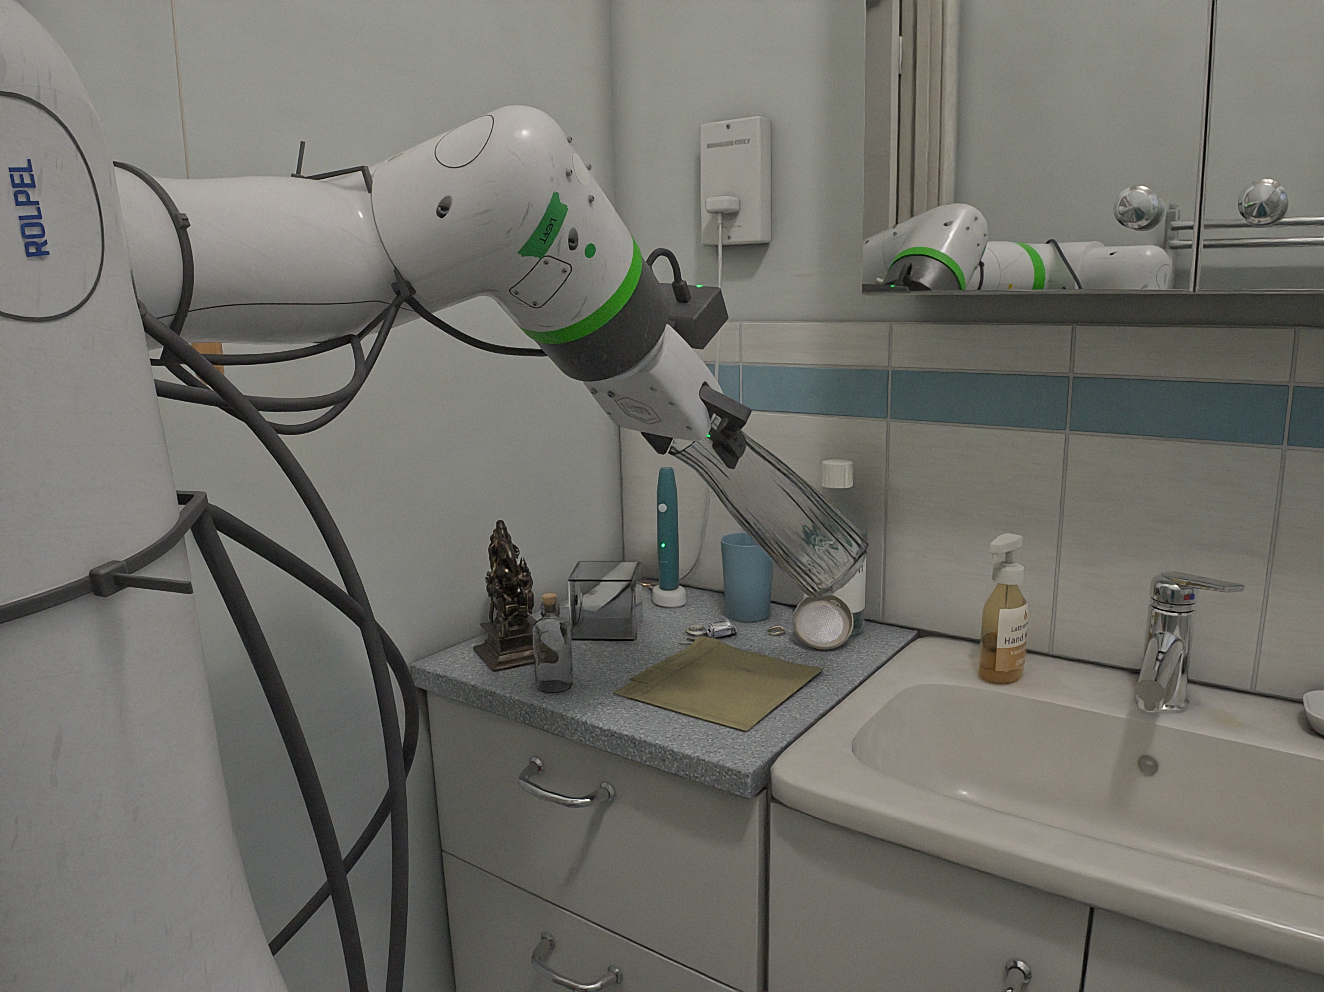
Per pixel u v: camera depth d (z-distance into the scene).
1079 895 0.637
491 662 1.020
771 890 0.817
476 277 0.582
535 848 0.998
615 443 1.305
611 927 0.951
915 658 1.018
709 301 0.747
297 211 0.521
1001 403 0.990
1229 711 0.863
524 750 0.976
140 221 0.410
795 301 1.119
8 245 0.167
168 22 0.744
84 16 0.690
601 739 0.880
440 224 0.555
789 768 0.787
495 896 1.058
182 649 0.219
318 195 0.546
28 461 0.174
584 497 1.263
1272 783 0.798
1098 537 0.957
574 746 0.930
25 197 0.169
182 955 0.221
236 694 0.868
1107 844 0.661
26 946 0.191
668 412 0.731
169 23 0.745
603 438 1.282
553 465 1.204
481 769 1.026
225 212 0.473
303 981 0.962
